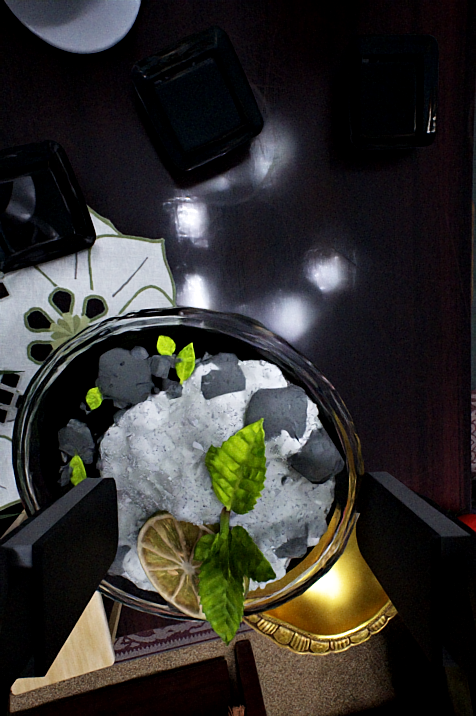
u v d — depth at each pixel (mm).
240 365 88
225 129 251
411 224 297
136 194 262
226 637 83
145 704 907
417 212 296
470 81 287
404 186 291
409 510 69
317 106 272
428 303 310
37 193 239
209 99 247
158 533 95
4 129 243
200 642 1002
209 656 1020
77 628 237
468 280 313
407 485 335
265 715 813
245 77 241
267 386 87
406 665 1133
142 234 266
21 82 241
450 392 327
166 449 90
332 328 300
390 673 1128
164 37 250
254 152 270
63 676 240
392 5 270
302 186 279
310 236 286
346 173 283
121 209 262
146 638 974
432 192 296
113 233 262
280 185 276
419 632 65
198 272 277
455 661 61
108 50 246
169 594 101
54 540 63
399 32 273
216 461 78
